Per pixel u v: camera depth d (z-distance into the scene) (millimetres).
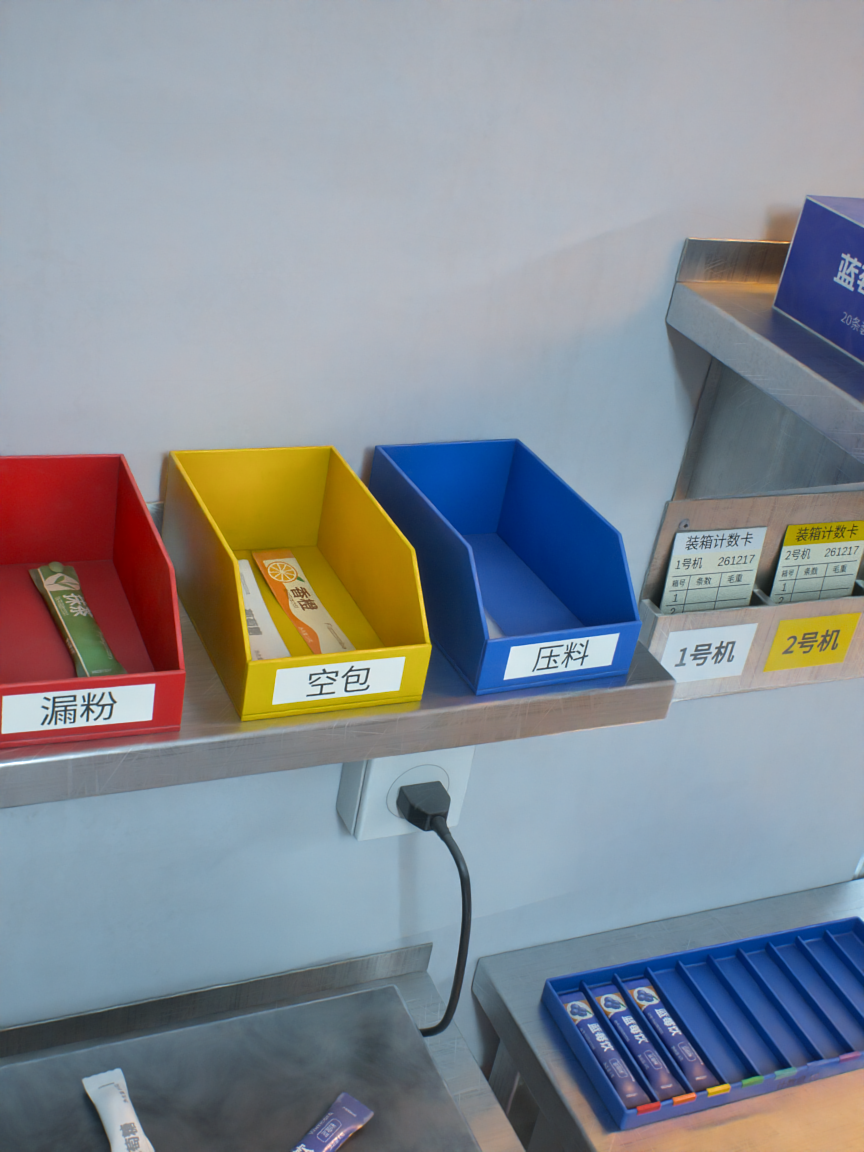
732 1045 1195
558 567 908
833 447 910
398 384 909
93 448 845
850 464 897
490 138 846
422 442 940
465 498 948
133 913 1053
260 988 1147
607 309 945
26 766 695
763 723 1240
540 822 1188
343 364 885
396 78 803
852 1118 1158
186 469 850
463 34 806
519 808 1168
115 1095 910
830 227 883
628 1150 1093
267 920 1115
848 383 831
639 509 1050
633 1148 1096
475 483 945
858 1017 1247
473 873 1187
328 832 1092
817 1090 1178
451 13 797
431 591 845
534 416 966
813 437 927
